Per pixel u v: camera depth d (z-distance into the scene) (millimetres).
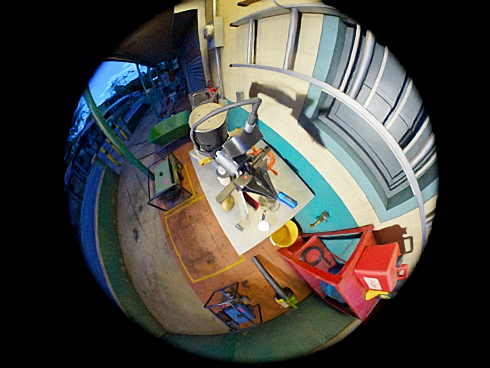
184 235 1070
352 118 297
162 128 1453
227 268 913
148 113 3327
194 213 1227
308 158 531
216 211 536
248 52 313
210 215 1228
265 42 246
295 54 220
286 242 953
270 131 700
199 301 604
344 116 329
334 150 369
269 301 671
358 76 94
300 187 612
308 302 539
